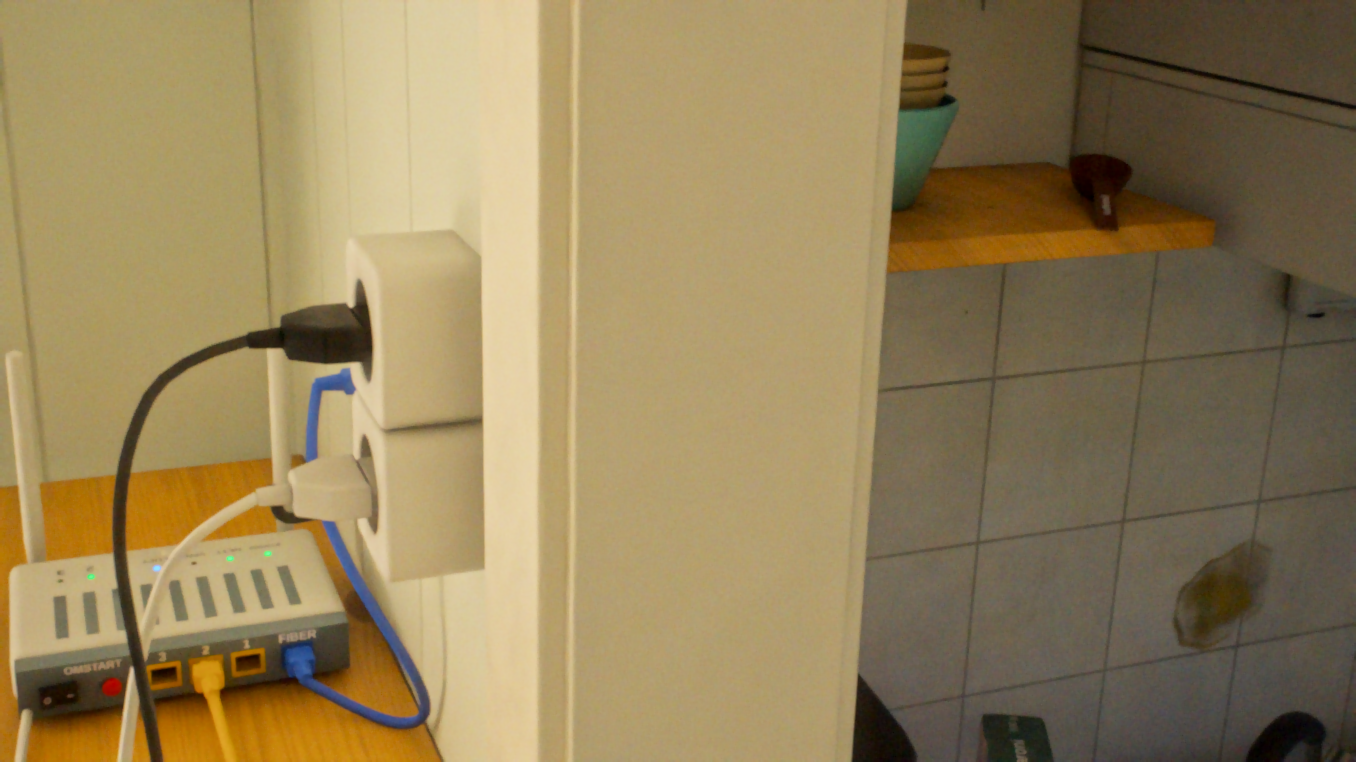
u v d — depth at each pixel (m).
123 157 1.051
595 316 0.508
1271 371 1.465
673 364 0.523
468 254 0.617
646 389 0.523
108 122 1.041
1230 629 1.549
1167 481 1.461
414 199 0.714
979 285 1.319
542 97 0.486
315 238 0.986
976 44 1.257
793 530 0.561
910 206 1.142
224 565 0.883
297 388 1.124
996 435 1.373
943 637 1.421
